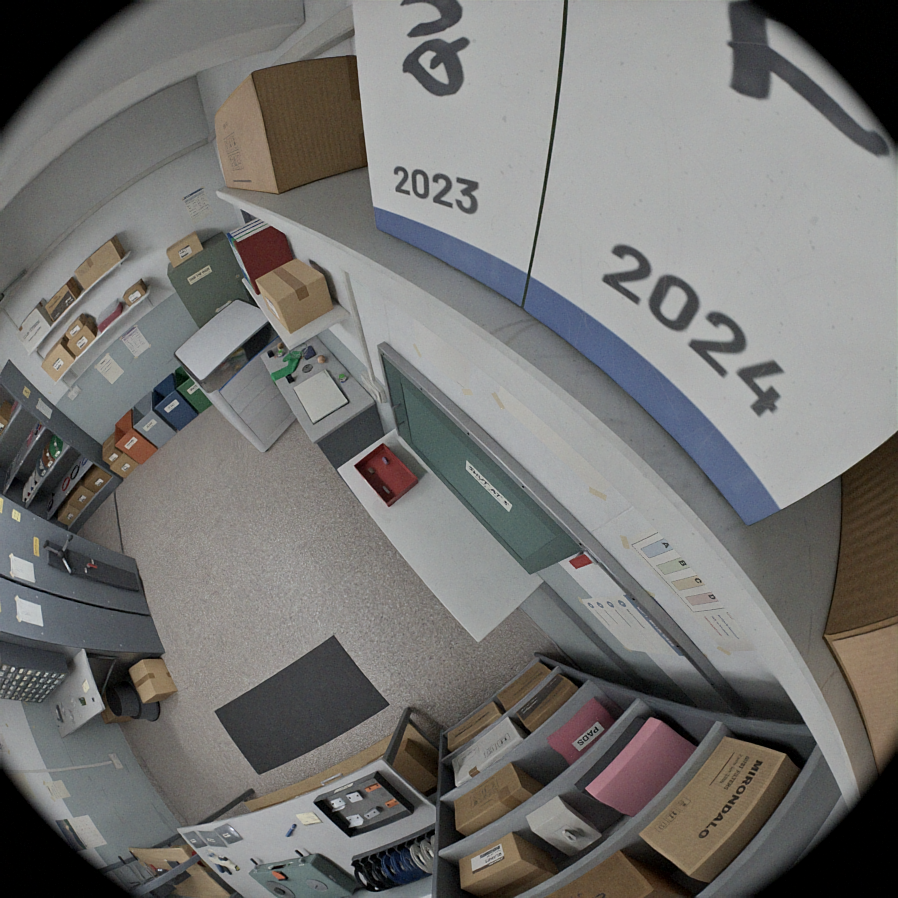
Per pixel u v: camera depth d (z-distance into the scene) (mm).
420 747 1295
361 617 1877
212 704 1411
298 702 1532
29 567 614
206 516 2191
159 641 1572
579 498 635
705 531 64
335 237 141
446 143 72
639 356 72
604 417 80
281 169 204
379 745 1293
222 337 1829
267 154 185
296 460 2461
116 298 1516
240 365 1842
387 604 1927
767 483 51
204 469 2413
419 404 1009
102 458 2004
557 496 707
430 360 813
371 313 934
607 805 387
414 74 53
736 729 253
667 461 73
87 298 1256
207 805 825
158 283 1786
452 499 1313
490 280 105
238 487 2332
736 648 380
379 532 2177
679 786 231
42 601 612
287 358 1732
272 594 1920
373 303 875
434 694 1621
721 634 413
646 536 507
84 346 1351
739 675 387
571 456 576
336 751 1365
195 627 1716
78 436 1719
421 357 848
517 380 97
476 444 831
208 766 1083
